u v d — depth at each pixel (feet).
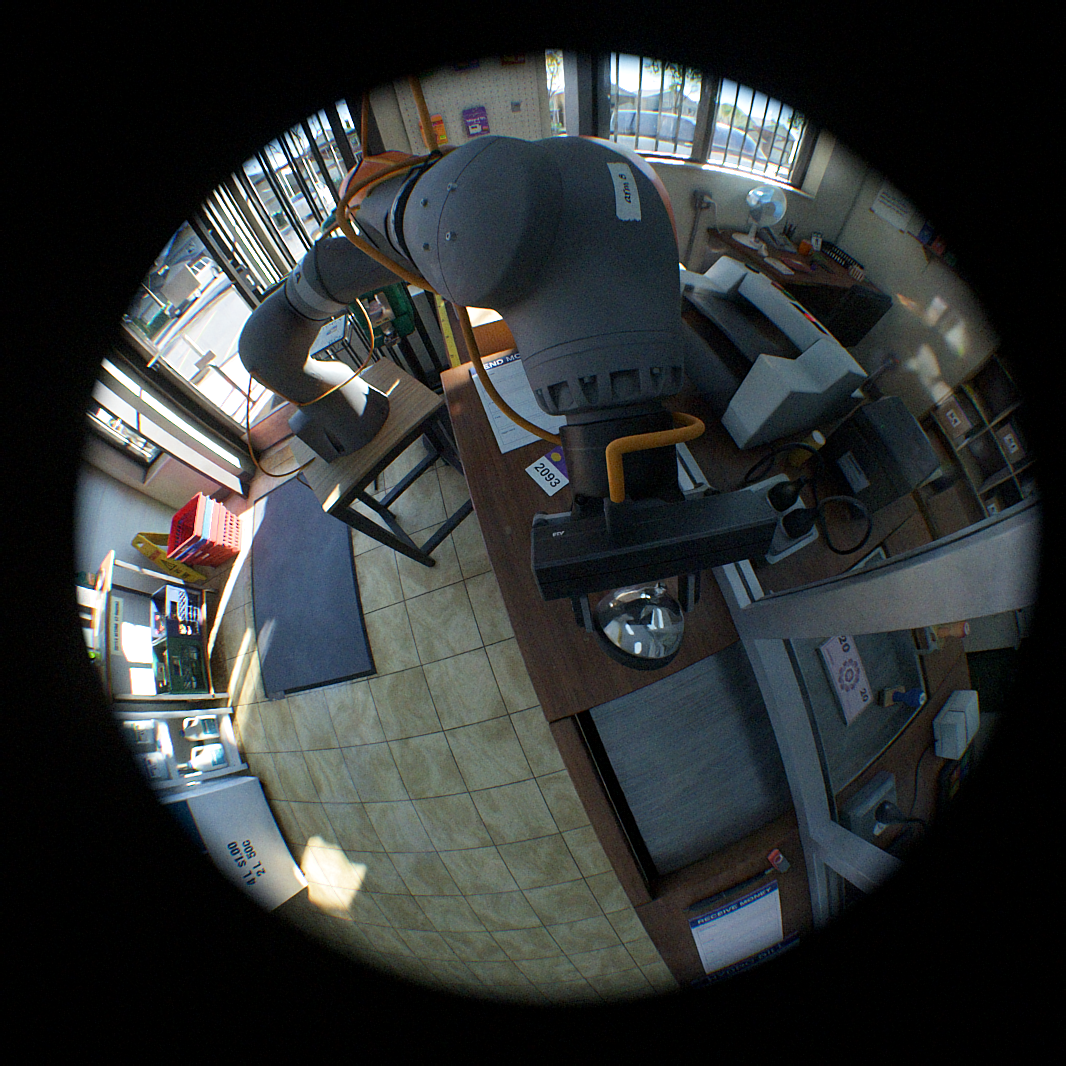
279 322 1.270
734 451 1.364
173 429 3.068
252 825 2.265
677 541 0.447
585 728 1.159
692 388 1.499
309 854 2.693
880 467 0.963
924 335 3.147
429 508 4.782
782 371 0.950
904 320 3.455
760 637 0.943
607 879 2.775
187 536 4.028
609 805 0.913
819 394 1.002
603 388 0.490
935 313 2.599
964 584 0.237
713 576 1.180
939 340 2.834
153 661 2.620
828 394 1.027
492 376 1.568
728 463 1.343
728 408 1.292
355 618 4.225
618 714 1.171
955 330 2.328
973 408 2.590
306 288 1.054
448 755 3.560
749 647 1.038
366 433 2.398
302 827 2.913
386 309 2.548
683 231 3.895
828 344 0.926
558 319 0.448
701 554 0.466
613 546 0.458
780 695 0.915
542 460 1.375
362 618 4.233
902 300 3.223
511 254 0.338
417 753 3.563
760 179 2.740
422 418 2.527
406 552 3.677
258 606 4.318
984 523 0.222
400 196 0.515
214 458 4.255
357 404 2.216
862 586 0.480
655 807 1.010
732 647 1.230
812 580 1.141
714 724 1.123
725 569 1.089
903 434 0.900
